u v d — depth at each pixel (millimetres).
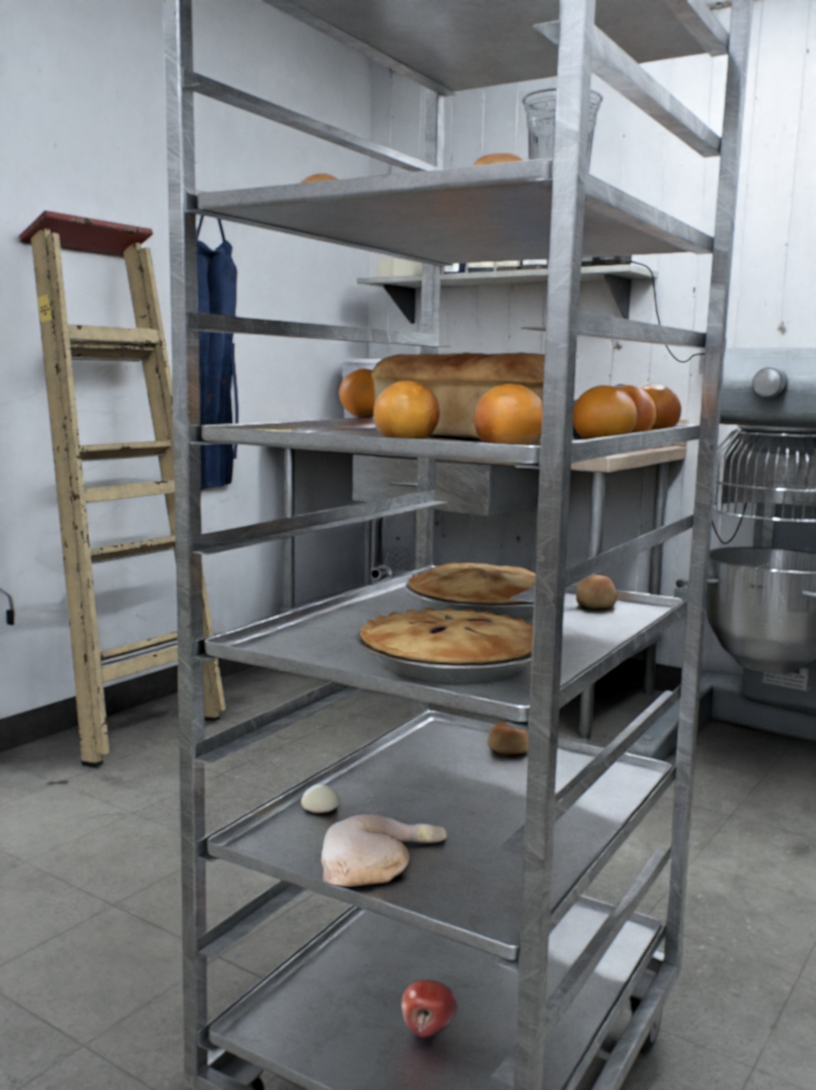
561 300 939
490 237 1345
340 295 3867
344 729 3064
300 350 3709
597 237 1327
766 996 1793
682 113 1255
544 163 943
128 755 2830
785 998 1789
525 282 3560
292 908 2045
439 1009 1337
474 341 3758
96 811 2473
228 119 3287
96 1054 1607
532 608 1462
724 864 2269
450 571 1529
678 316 3299
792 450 2602
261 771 2733
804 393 2473
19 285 2724
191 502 1228
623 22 1304
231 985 1789
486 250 1487
